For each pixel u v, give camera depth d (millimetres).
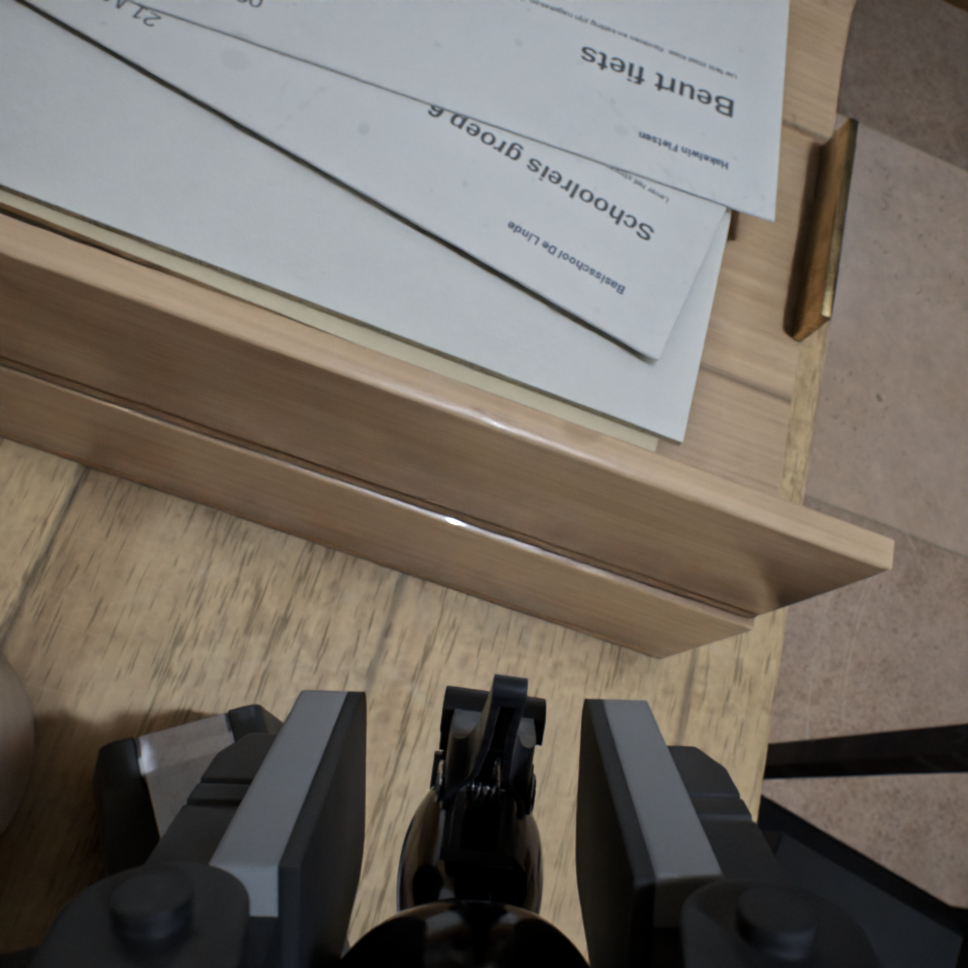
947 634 1303
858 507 1333
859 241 1500
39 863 251
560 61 280
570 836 290
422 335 242
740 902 60
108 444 262
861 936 60
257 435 228
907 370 1439
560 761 297
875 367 1424
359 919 267
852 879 887
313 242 242
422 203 250
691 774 92
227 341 185
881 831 1182
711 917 61
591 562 251
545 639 309
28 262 177
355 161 249
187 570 286
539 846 110
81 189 230
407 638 297
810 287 289
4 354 222
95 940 57
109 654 272
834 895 878
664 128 282
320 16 261
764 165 288
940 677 1278
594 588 264
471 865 99
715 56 299
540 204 261
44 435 270
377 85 259
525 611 306
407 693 291
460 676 297
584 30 287
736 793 88
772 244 300
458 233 250
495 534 249
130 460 270
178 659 277
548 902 282
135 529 286
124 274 180
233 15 253
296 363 186
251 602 288
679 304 262
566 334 253
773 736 1185
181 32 248
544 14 285
